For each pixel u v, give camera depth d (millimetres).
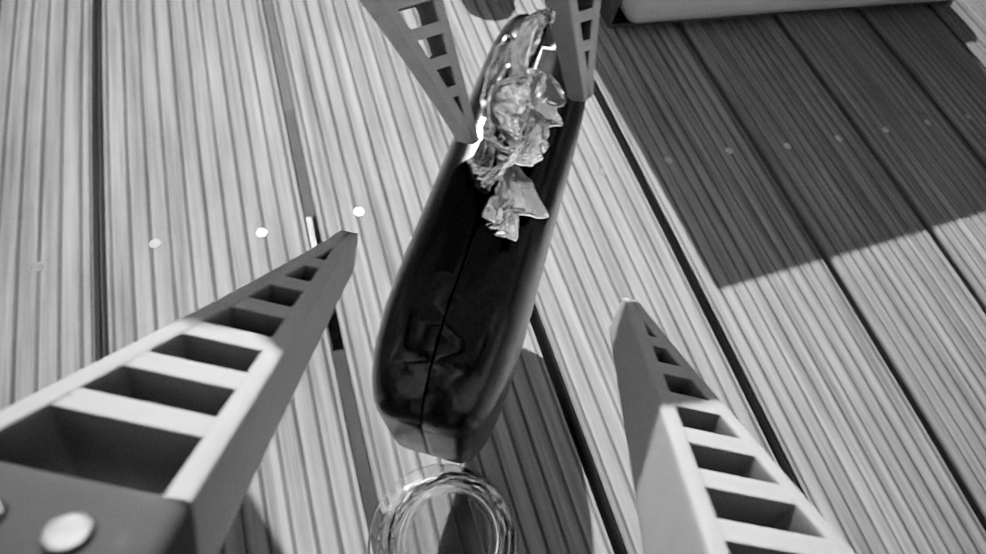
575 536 298
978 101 564
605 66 476
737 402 352
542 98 188
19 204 323
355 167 381
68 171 339
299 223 353
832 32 570
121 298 310
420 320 155
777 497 82
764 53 530
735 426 94
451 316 156
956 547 334
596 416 330
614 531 311
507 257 165
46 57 375
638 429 101
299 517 277
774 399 358
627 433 105
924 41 598
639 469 96
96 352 298
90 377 69
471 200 173
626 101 461
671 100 472
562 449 318
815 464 342
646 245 396
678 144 449
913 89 551
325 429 299
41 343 291
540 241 180
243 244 339
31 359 286
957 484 363
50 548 50
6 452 61
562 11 173
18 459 63
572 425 339
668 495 84
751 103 491
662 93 474
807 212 442
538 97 187
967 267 448
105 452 68
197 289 321
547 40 210
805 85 519
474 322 155
